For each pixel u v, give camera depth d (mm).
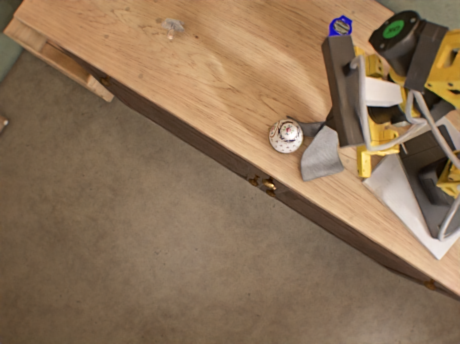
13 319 1501
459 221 654
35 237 1532
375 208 685
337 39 363
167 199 1545
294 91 704
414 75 350
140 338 1495
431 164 644
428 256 676
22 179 1554
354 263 1520
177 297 1510
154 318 1503
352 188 688
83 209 1542
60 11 721
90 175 1555
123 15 719
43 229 1535
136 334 1497
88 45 714
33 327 1498
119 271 1520
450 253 676
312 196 687
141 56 711
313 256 1523
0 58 1502
